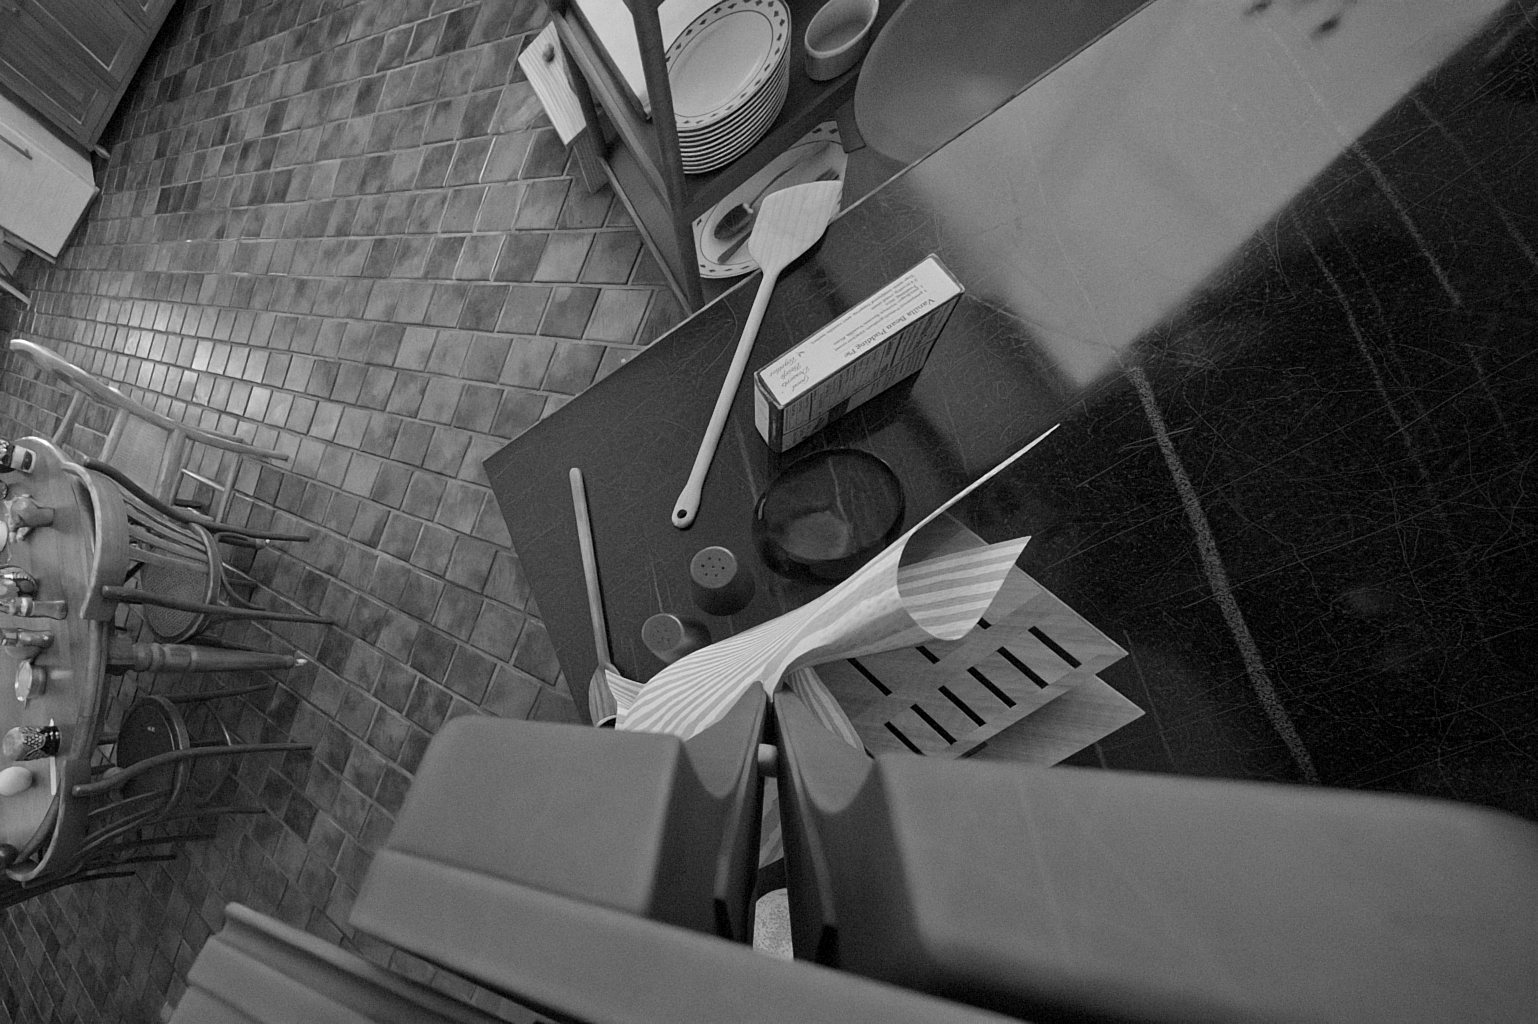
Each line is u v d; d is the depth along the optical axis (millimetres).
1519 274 254
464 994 1495
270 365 2213
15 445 1637
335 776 1829
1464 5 268
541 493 527
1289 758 279
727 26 779
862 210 400
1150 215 321
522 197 1603
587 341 1454
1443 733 256
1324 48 291
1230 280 302
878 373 349
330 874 1806
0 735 1518
